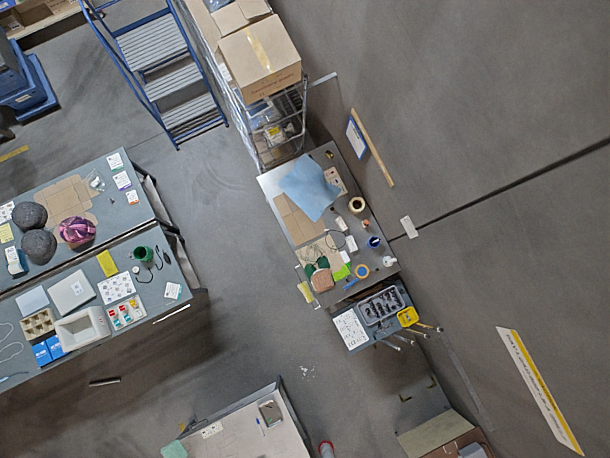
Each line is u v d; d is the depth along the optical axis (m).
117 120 4.576
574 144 1.125
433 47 1.541
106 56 4.666
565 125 1.124
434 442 3.628
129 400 4.223
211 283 4.361
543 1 1.009
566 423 1.947
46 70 4.648
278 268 4.378
